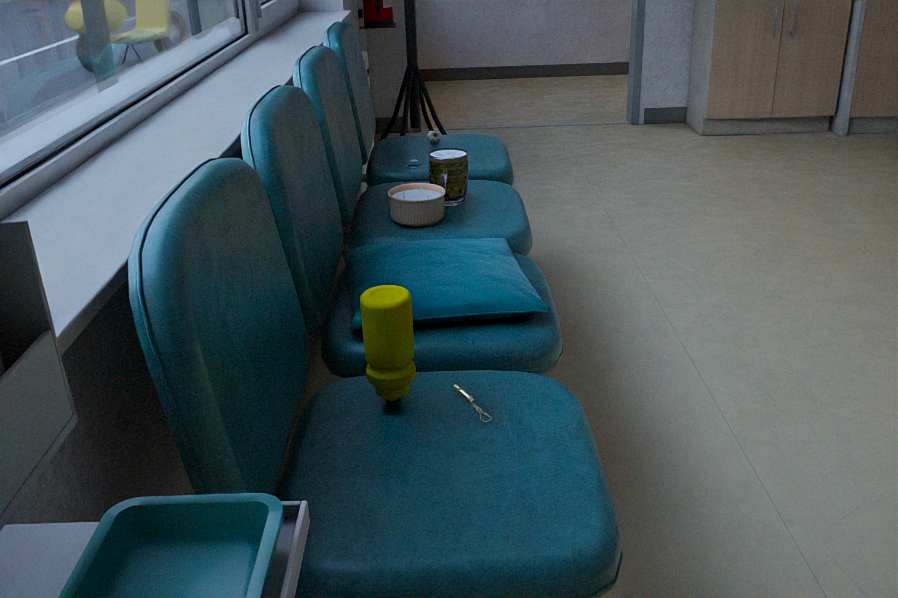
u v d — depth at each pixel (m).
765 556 1.599
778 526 1.675
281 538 0.377
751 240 3.109
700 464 1.871
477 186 2.336
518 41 6.207
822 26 4.263
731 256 2.973
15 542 0.379
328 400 1.317
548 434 1.224
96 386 0.960
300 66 1.887
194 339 0.860
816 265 2.875
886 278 2.757
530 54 6.246
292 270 1.404
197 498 0.375
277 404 1.166
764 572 1.561
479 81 6.241
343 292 1.697
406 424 1.256
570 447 1.195
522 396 1.317
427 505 1.080
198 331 0.876
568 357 2.341
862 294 2.650
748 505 1.737
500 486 1.112
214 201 1.041
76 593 0.325
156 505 0.373
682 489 1.793
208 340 0.911
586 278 2.838
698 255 2.992
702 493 1.778
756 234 3.163
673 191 3.674
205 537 0.374
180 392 0.864
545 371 1.514
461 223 2.061
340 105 2.178
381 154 2.675
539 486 1.111
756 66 4.341
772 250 3.012
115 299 1.024
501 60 6.261
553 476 1.132
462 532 1.027
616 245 3.107
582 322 2.536
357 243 2.004
